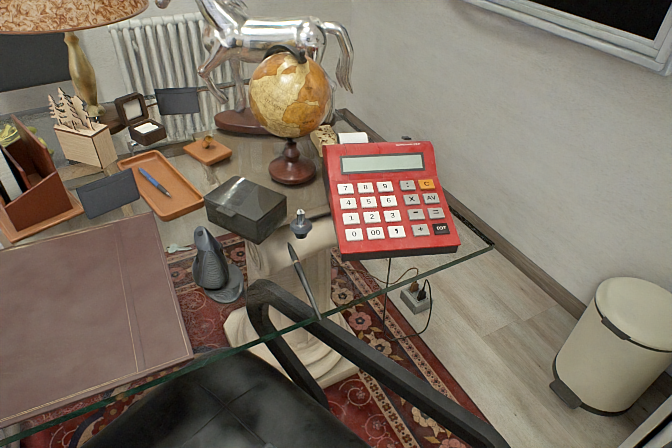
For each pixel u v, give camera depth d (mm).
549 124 1502
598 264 1484
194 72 2135
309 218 907
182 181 880
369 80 2426
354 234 727
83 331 603
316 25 925
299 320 732
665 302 1179
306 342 1302
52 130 1593
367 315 1595
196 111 1124
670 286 1289
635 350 1141
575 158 1450
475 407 1337
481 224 1931
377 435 1262
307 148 1046
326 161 819
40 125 1628
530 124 1571
